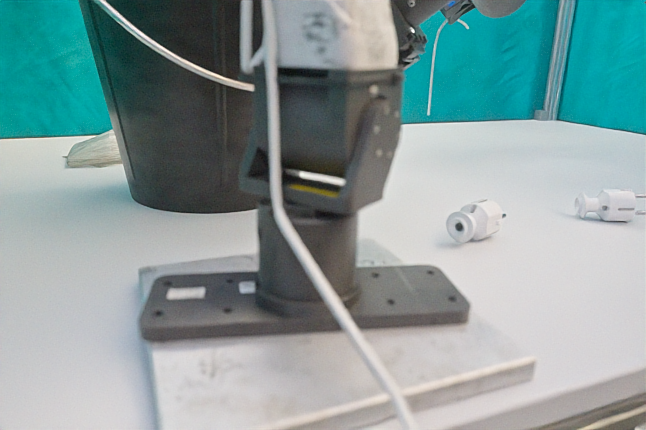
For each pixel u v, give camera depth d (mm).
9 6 913
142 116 512
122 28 476
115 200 591
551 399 270
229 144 520
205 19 462
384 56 280
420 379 253
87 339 309
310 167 294
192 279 335
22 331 316
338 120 264
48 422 240
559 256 454
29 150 864
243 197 553
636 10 1192
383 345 282
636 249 474
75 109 999
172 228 503
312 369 260
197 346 277
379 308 303
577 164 847
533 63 1385
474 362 268
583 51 1345
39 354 293
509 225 534
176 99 493
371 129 269
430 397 251
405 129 1199
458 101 1344
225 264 384
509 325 335
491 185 697
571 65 1387
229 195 546
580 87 1360
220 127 508
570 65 1389
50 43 949
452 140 1059
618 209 540
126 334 315
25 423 239
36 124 985
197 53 474
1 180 668
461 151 940
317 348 278
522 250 466
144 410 249
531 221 548
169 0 453
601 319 346
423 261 436
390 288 329
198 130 507
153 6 457
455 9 833
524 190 675
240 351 274
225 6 461
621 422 322
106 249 447
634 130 1229
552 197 644
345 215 287
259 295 300
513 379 272
